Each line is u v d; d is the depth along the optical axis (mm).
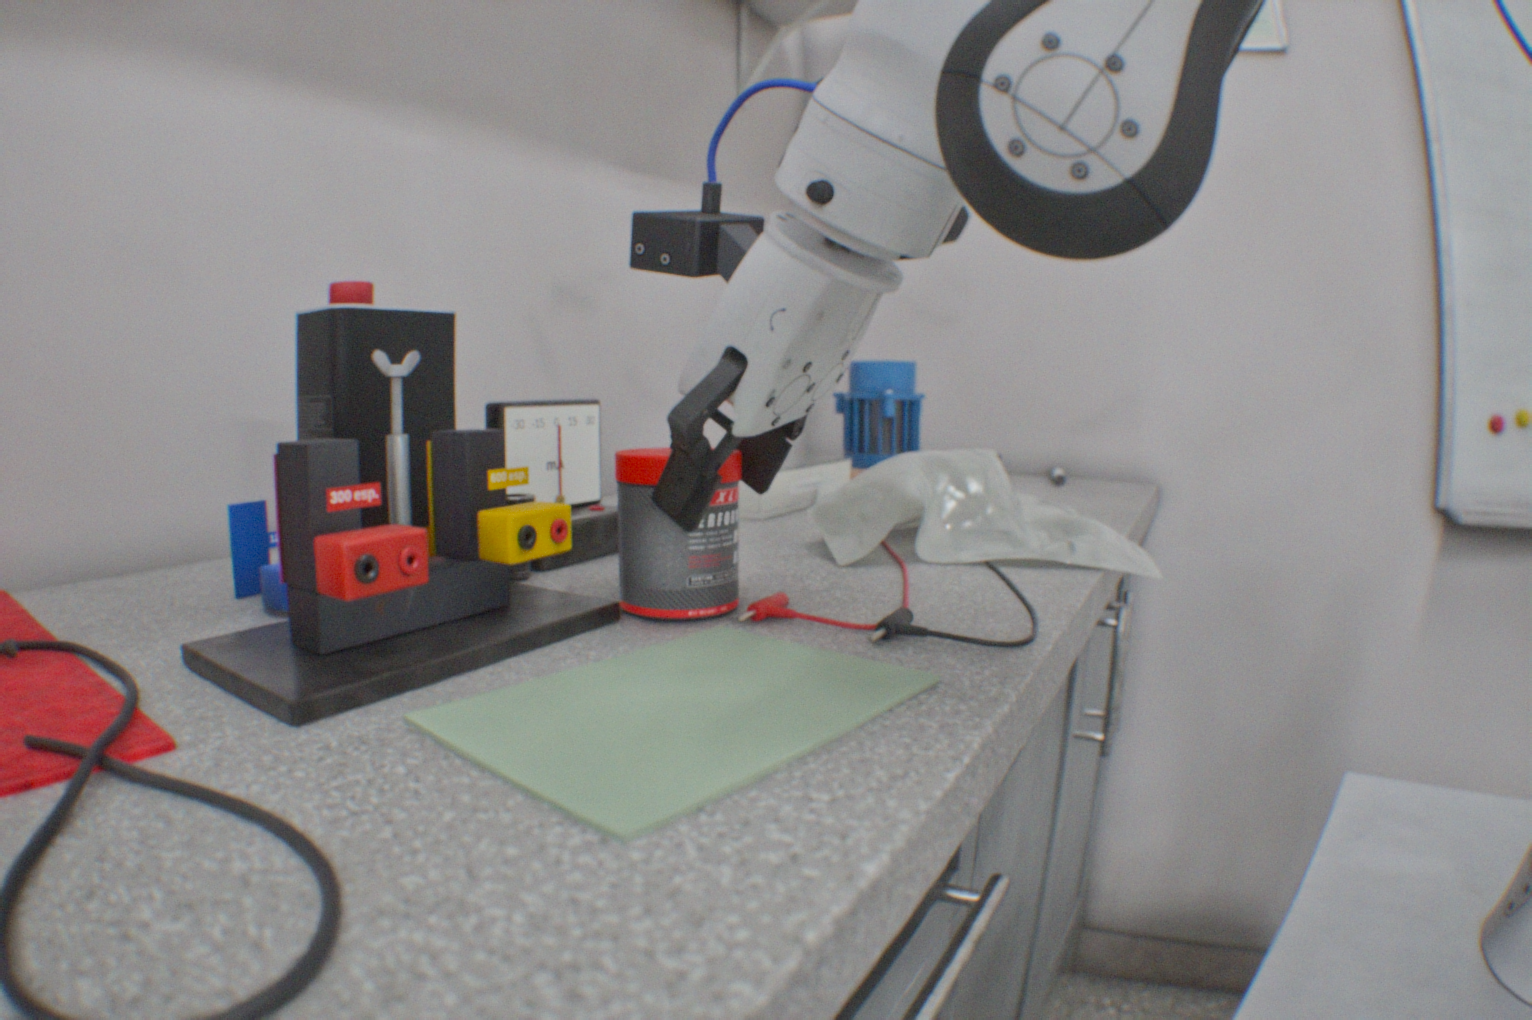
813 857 238
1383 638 1072
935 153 363
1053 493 1115
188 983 150
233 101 606
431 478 466
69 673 328
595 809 260
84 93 484
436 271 832
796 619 506
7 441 469
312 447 365
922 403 1440
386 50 739
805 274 398
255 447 668
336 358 518
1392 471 1054
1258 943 1180
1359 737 1095
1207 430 1204
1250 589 1185
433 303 832
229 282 631
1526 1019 223
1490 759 967
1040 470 1347
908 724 341
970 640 443
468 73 835
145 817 222
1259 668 1182
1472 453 964
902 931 415
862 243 399
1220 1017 1136
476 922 197
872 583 600
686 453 444
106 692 313
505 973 177
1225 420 1188
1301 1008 299
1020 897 747
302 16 649
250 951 168
